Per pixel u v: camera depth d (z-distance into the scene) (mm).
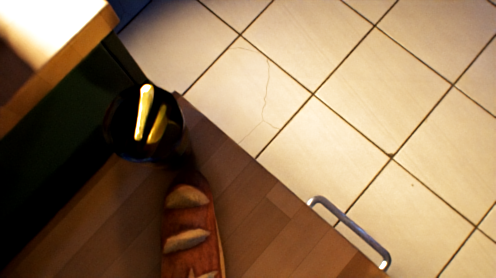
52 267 544
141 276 539
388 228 1282
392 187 1307
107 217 555
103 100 559
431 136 1336
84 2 442
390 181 1311
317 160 1331
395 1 1435
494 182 1301
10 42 435
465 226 1277
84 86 504
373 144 1338
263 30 1427
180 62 1412
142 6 1459
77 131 561
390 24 1418
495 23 1407
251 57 1408
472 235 1271
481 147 1324
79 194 563
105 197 561
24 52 432
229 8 1447
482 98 1357
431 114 1350
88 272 542
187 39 1428
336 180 1317
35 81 431
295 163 1331
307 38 1416
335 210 627
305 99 1373
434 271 1253
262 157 1338
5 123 439
